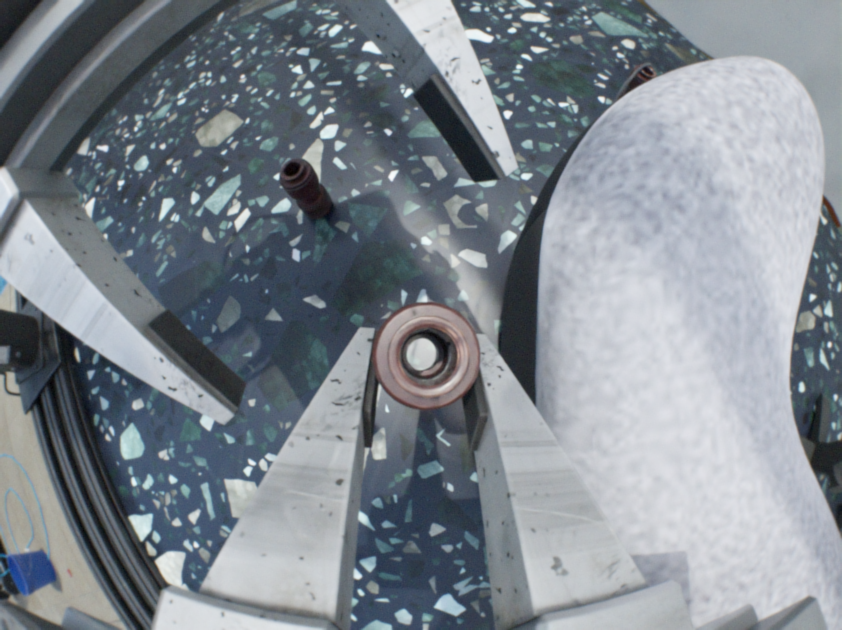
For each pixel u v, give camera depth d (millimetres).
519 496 58
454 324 76
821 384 210
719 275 81
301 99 285
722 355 82
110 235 275
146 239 270
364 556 216
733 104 73
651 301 88
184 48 327
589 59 281
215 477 230
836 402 204
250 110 287
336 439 66
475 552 213
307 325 246
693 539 71
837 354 213
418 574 212
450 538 216
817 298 225
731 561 63
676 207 83
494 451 71
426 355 238
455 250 250
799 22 134
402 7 59
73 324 55
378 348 75
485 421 80
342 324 245
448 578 210
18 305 254
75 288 53
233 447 233
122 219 277
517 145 263
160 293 258
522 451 67
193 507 226
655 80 92
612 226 93
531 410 78
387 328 75
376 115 275
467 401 95
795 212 73
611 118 98
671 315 86
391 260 251
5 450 1092
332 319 246
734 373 82
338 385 80
